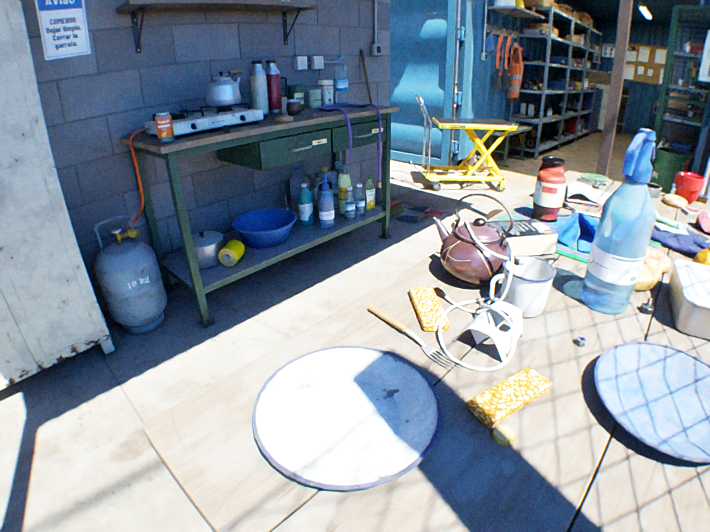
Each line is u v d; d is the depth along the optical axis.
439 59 3.966
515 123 4.672
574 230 0.894
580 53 6.499
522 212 1.088
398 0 3.966
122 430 1.303
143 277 1.716
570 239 0.892
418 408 0.468
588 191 1.210
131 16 1.608
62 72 1.474
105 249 1.687
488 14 3.993
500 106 4.753
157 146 1.469
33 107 1.161
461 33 3.707
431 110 4.233
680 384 0.479
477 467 0.405
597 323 0.627
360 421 0.466
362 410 0.482
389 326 0.641
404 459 0.400
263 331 1.854
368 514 0.362
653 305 0.665
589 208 1.134
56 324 1.450
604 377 0.489
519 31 4.580
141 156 1.842
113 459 1.186
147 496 1.077
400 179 4.099
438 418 0.440
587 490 0.380
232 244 2.013
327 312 1.989
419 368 0.552
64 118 1.554
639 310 0.653
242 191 2.417
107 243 1.892
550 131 5.785
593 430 0.434
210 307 2.037
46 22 1.344
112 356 1.670
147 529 0.978
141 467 1.171
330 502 0.374
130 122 1.790
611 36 7.100
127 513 1.015
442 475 0.399
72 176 1.662
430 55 4.018
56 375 1.533
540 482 0.381
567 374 0.525
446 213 3.201
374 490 0.386
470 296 0.715
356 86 2.830
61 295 1.439
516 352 0.574
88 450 1.207
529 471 0.394
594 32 6.032
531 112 5.052
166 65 1.826
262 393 0.482
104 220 1.704
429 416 0.451
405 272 0.799
